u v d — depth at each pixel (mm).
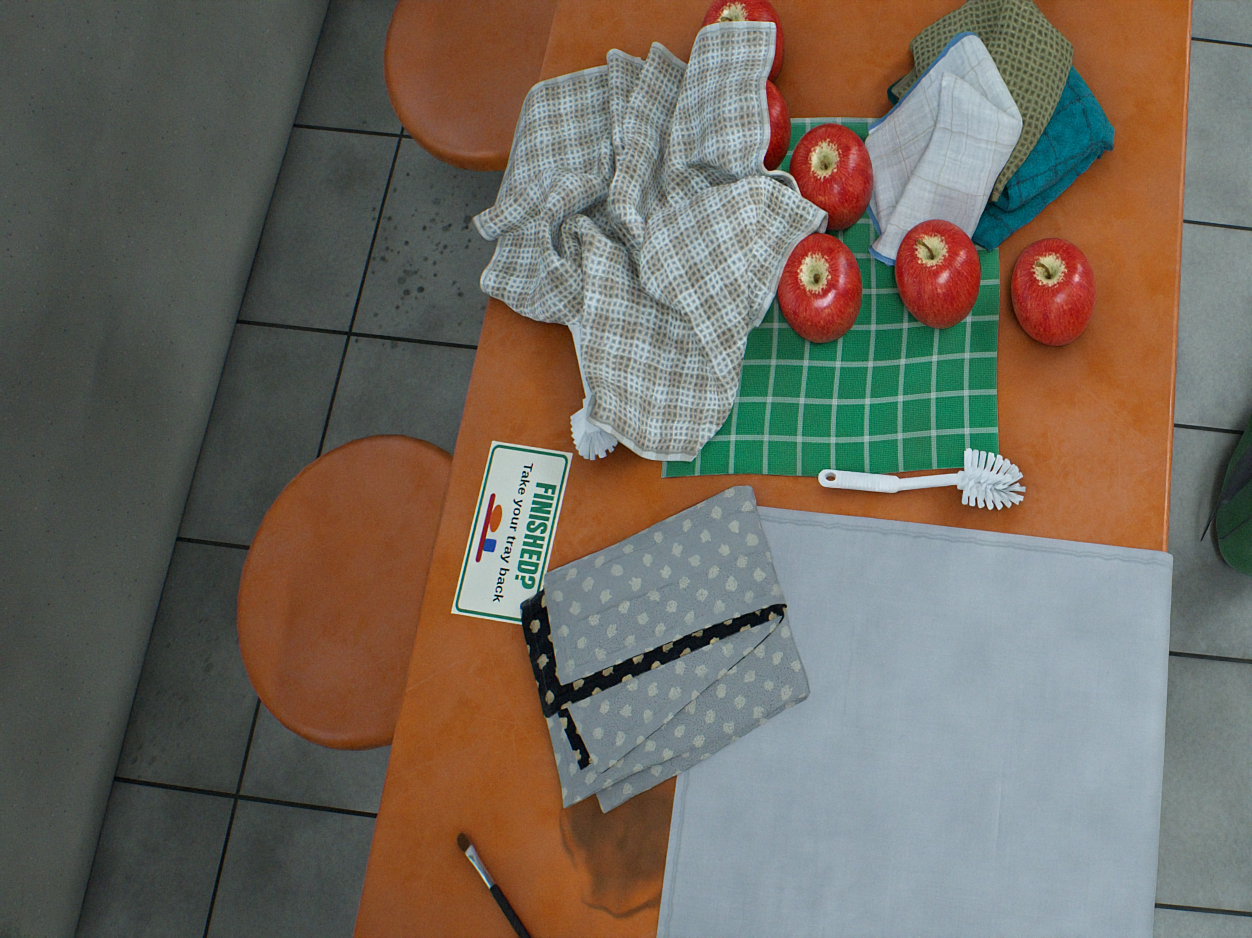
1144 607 1050
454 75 1515
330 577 1328
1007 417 1094
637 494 1057
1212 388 1934
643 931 955
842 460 1074
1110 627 1044
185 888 1641
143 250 1669
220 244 1828
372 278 1915
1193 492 1883
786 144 1123
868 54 1195
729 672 1007
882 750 1005
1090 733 1018
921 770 1002
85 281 1567
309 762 1699
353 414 1850
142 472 1697
